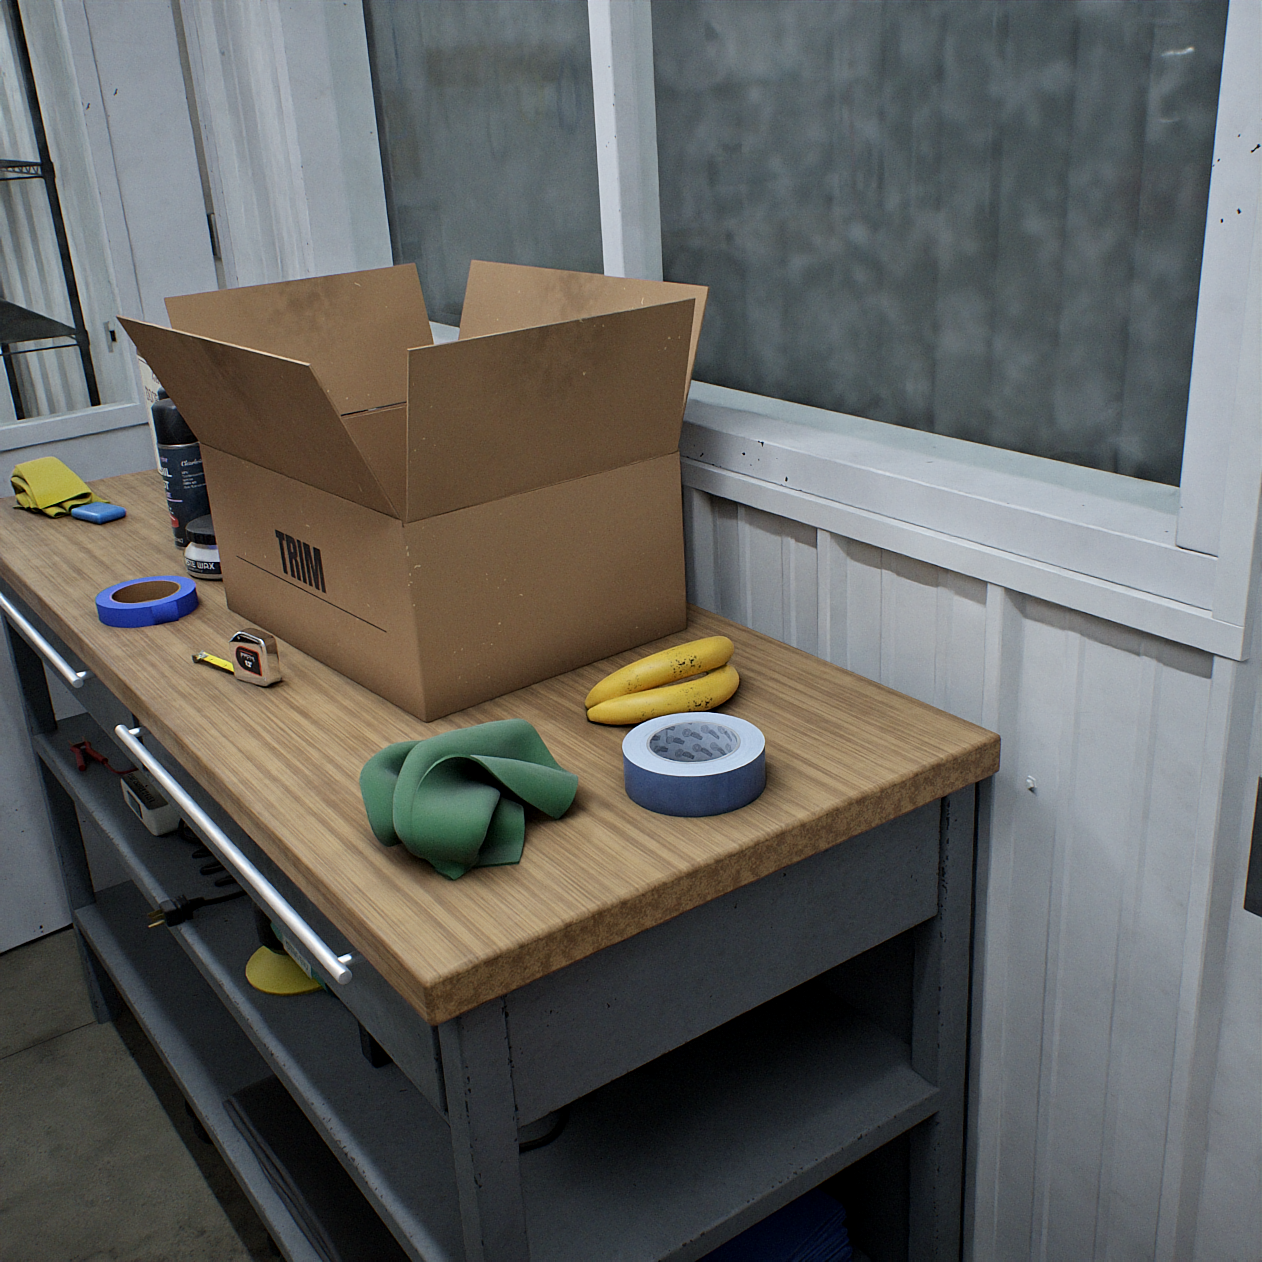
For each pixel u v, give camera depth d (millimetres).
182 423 1862
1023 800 1334
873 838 1251
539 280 1678
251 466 1525
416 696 1366
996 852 1363
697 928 1151
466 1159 1084
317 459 1349
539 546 1398
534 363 1301
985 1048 1448
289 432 1356
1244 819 1138
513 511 1367
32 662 2281
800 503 1459
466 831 1075
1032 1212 1476
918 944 1378
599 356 1348
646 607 1512
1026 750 1314
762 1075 1441
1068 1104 1391
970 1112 1490
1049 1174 1440
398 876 1104
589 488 1420
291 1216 1750
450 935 1024
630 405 1406
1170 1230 1297
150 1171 2178
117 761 2207
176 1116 2290
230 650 1482
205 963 1683
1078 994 1341
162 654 1572
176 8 3452
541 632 1428
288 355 1688
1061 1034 1374
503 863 1110
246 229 2592
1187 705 1154
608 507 1442
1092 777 1257
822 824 1168
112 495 2217
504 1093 1070
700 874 1100
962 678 1359
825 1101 1401
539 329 1286
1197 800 1170
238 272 2625
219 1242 2036
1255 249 986
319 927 1245
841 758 1250
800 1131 1363
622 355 1367
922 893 1315
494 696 1410
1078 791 1275
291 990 1609
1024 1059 1427
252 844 1359
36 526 2076
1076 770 1270
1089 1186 1398
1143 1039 1288
